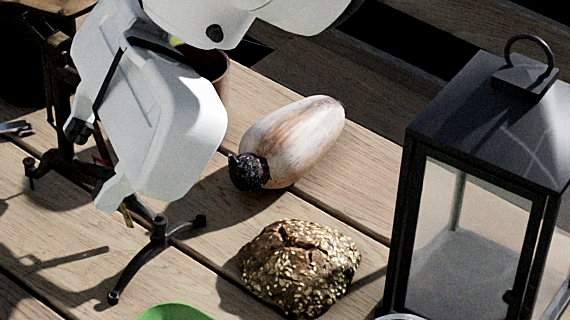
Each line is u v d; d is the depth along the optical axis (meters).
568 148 0.966
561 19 2.041
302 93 1.899
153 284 1.160
